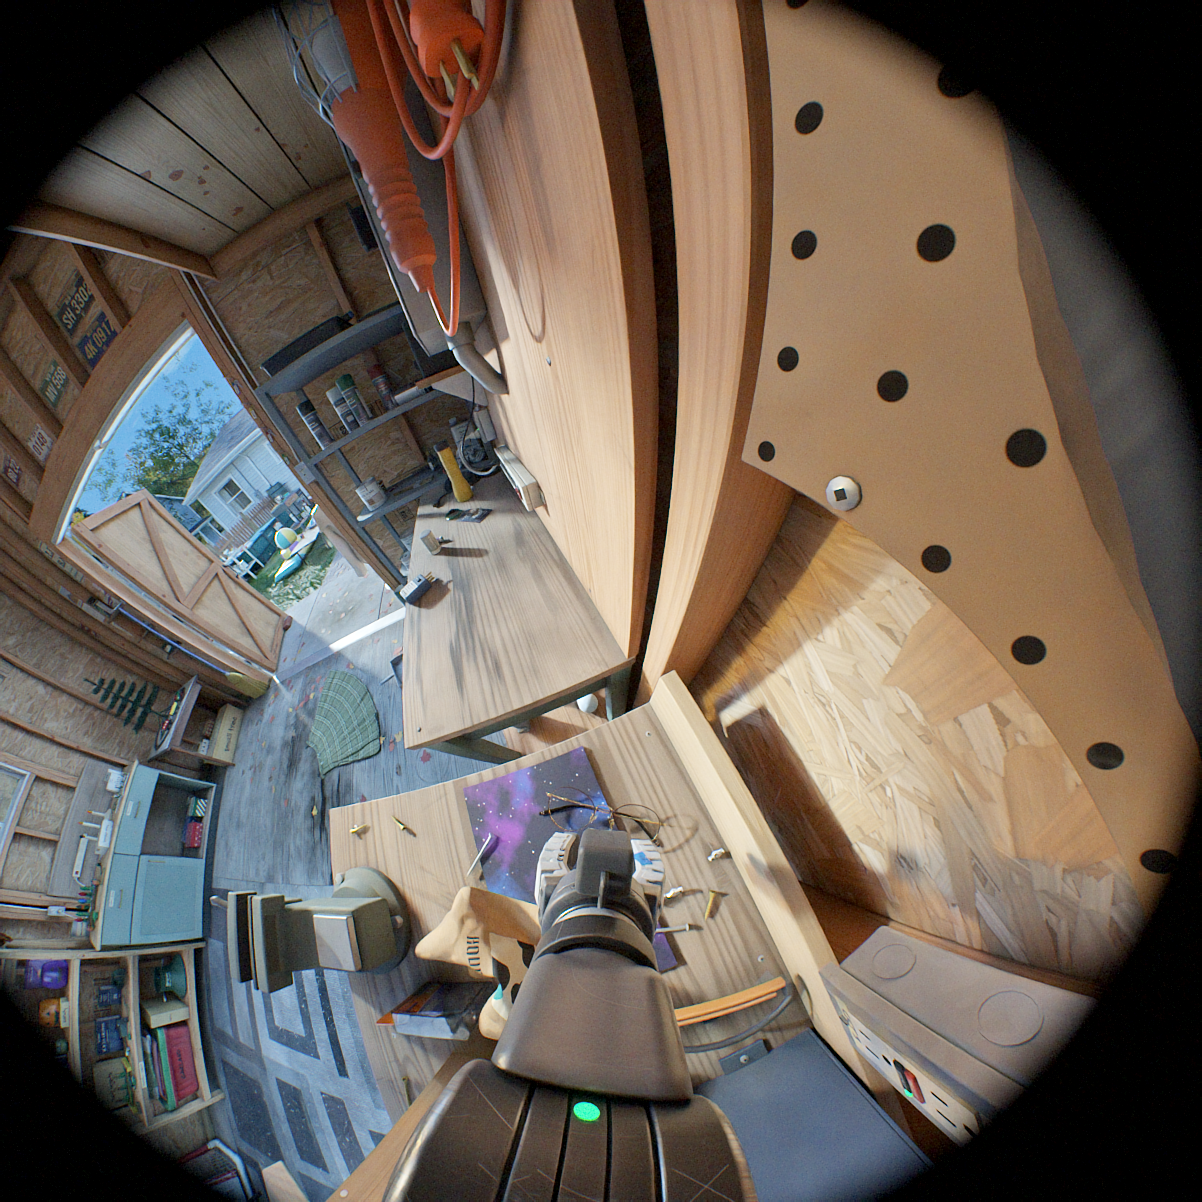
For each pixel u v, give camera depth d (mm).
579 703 733
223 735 1301
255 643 1726
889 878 76
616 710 565
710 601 189
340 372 733
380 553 1097
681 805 228
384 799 283
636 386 102
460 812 265
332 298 497
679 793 236
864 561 98
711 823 208
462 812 265
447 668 400
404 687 393
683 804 228
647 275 62
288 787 1116
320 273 401
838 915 105
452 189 52
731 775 170
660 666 279
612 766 271
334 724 1361
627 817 227
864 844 108
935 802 58
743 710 275
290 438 598
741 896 152
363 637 1810
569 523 347
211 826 864
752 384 67
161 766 836
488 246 123
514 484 499
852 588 111
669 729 263
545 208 57
